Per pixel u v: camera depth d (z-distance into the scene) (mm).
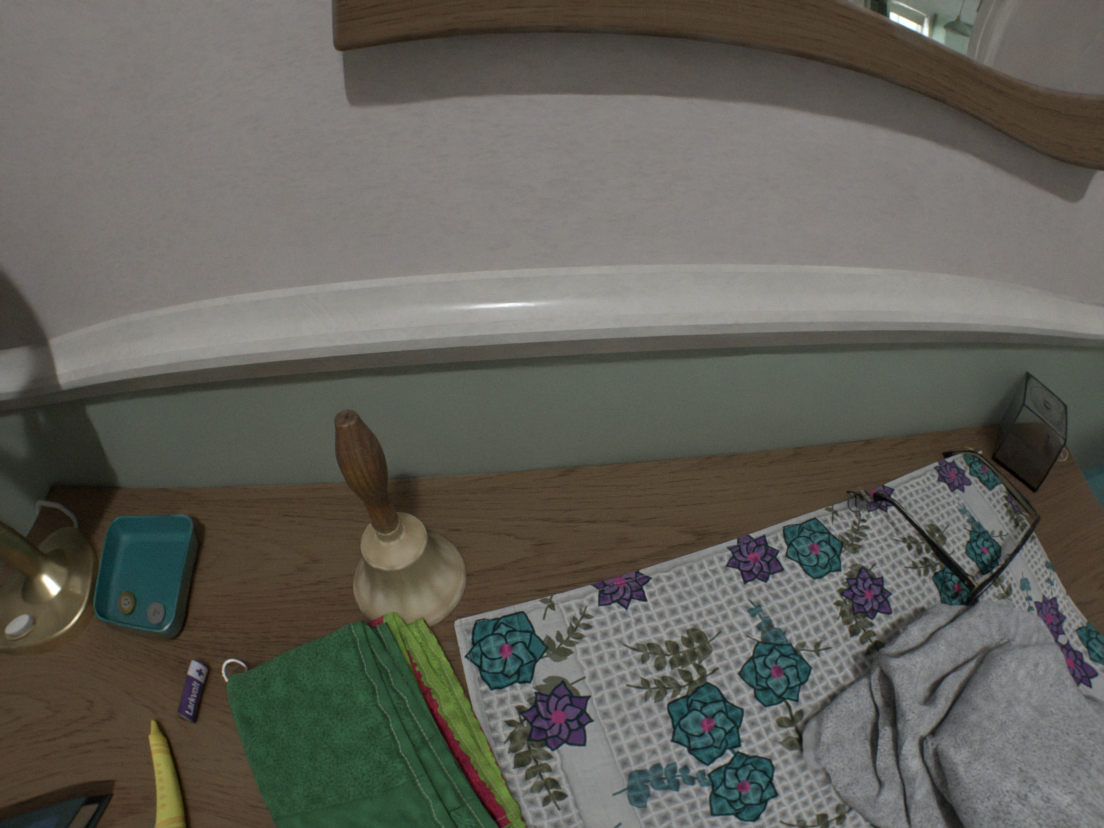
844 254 343
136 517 360
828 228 328
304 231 290
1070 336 391
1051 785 170
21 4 164
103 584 312
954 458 457
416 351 331
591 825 251
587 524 410
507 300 330
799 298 349
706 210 314
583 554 391
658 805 259
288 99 236
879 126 278
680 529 407
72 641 276
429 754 260
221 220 274
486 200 295
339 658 293
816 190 309
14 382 282
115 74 185
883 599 354
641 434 442
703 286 340
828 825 233
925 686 278
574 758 282
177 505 402
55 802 207
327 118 248
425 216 296
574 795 265
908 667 267
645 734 293
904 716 246
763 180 302
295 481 433
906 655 277
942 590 354
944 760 208
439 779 250
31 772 216
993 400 479
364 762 249
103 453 382
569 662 327
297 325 317
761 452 467
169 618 320
